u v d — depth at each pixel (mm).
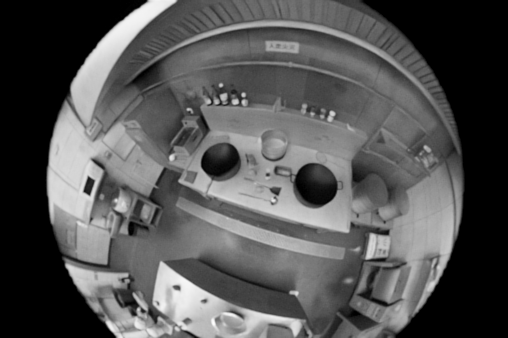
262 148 1215
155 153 1450
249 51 648
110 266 1307
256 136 1441
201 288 805
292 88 871
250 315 662
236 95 1024
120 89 738
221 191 1194
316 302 1148
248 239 1695
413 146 591
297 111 1030
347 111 831
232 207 1919
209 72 889
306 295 1235
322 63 570
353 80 537
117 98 800
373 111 676
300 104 988
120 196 1121
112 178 1150
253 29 456
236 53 680
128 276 1253
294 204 1081
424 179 673
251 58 707
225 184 1222
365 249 1305
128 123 943
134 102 1147
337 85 675
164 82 1015
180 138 1507
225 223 1820
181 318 600
